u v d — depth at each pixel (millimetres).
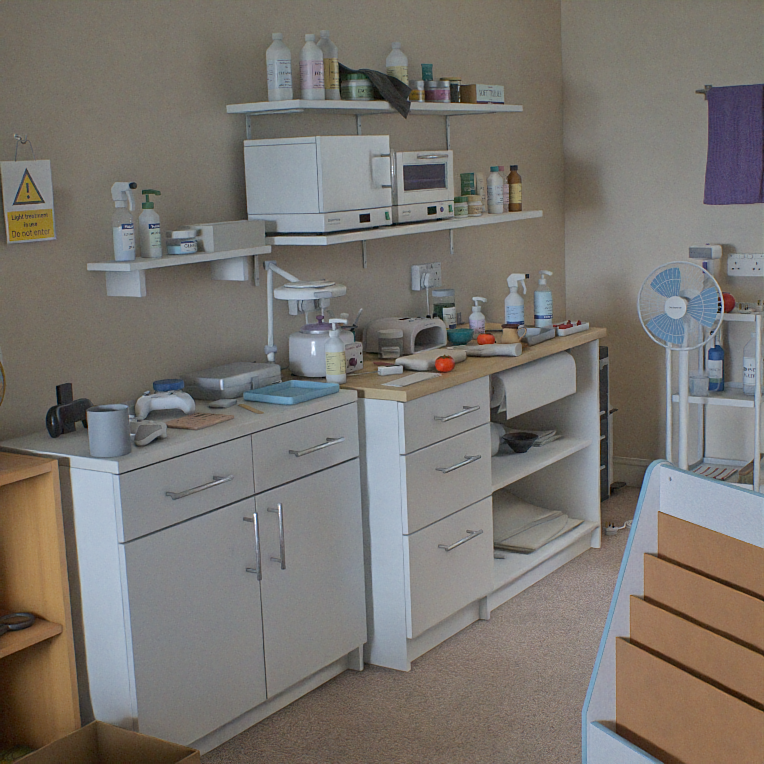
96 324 3267
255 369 3505
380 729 3238
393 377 3660
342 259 4138
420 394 3503
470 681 3512
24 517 2857
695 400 4862
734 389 5089
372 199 3711
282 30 3810
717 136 4871
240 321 3737
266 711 3334
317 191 3519
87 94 3190
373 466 3543
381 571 3588
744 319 4705
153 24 3365
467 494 3778
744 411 5161
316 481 3354
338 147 3557
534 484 4746
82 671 2927
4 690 3004
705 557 2685
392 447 3497
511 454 4393
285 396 3416
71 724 2887
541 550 4323
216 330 3652
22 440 3003
